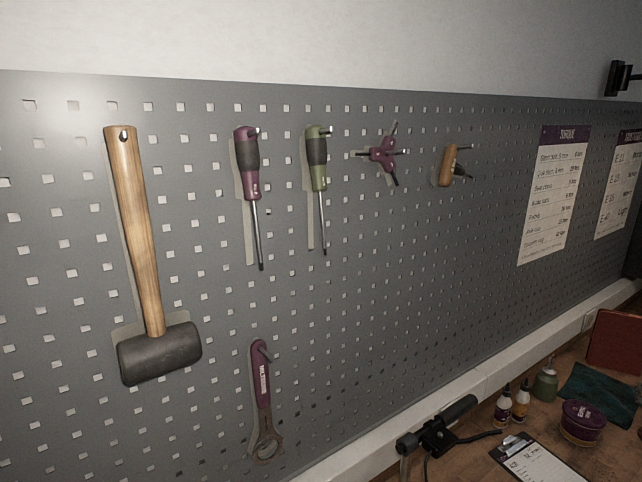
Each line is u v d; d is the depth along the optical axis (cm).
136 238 42.5
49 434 47.1
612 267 158.9
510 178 93.2
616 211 143.0
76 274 45.4
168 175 46.9
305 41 54.2
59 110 39.0
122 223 45.3
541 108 92.6
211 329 56.3
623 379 134.2
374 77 63.0
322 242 64.1
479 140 81.7
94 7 39.6
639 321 130.5
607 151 122.9
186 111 46.1
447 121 74.0
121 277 47.0
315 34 54.8
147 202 43.0
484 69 78.7
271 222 57.2
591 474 98.6
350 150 62.2
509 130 87.2
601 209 133.6
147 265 43.9
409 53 65.9
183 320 53.2
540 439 109.5
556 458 102.9
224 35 47.7
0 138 37.0
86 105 40.2
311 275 64.7
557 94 98.3
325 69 57.3
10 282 40.6
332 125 58.8
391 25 62.1
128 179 40.5
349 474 81.1
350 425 82.8
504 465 101.1
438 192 78.4
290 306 63.9
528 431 112.3
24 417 44.9
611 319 134.7
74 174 41.2
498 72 81.7
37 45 37.9
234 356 60.0
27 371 43.8
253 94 50.3
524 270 111.5
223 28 47.4
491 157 86.0
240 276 56.7
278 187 56.3
